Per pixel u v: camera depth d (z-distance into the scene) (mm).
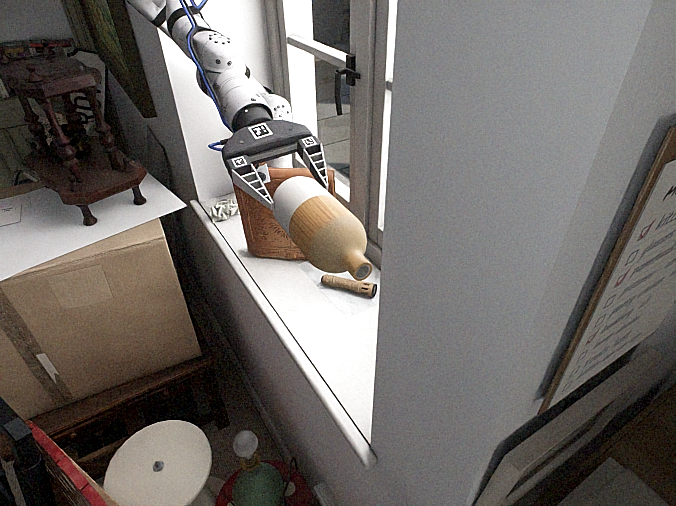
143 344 1399
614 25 234
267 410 1702
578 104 264
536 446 486
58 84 1064
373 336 996
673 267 441
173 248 1938
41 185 1451
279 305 1076
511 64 294
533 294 345
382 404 685
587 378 492
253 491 1127
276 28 1246
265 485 1139
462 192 375
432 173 400
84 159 1345
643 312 471
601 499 679
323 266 567
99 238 1213
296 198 609
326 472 1182
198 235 1717
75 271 1164
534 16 269
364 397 873
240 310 1477
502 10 286
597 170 277
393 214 478
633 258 359
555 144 286
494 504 532
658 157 288
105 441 1602
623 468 716
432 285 460
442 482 596
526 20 275
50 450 948
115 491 1157
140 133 2234
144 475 1189
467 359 450
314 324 1026
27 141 2419
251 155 687
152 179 1473
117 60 1925
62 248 1179
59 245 1190
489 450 488
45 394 1334
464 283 413
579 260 339
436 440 570
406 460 678
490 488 524
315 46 1132
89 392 1405
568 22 253
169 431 1288
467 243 391
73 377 1346
